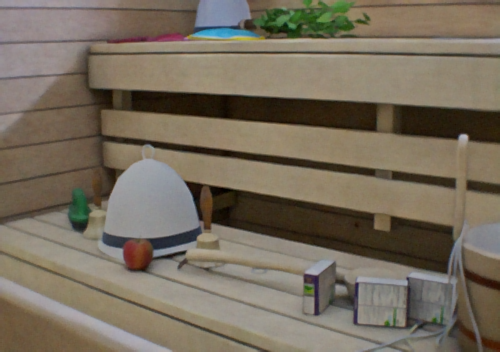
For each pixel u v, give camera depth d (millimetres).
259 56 1494
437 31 1833
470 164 1253
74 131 1907
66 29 1842
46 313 374
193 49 1633
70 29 1852
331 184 1470
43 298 394
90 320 362
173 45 1676
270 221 2341
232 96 2366
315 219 2213
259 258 1254
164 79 1704
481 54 1174
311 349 987
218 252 1295
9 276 1546
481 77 1172
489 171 1230
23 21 1735
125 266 1371
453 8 1791
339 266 1366
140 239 1355
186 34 2196
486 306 893
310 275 1097
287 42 1448
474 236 1016
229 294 1212
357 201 1433
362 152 1406
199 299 1189
